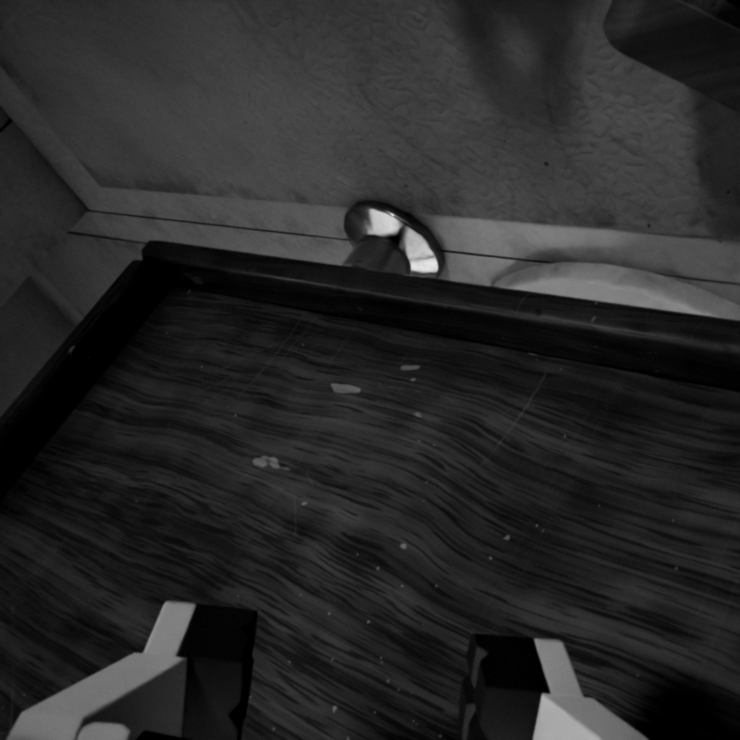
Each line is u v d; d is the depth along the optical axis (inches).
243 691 5.22
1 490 15.66
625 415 11.25
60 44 21.08
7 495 15.65
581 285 17.20
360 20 15.30
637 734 4.82
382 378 13.51
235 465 13.68
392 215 19.18
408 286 13.34
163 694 4.91
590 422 11.41
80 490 14.89
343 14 15.40
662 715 8.86
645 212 15.41
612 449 11.02
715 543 9.73
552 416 11.72
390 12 14.79
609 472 10.84
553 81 14.15
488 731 5.21
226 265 15.88
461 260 19.62
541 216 16.94
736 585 9.35
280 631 11.42
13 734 4.21
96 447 15.43
